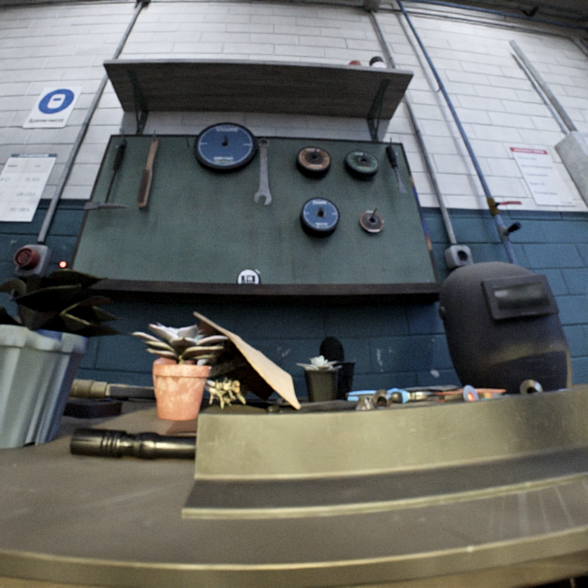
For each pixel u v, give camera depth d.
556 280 0.955
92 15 1.609
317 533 0.106
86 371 0.770
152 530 0.106
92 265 0.883
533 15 1.872
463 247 0.953
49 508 0.115
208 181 1.045
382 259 0.937
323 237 0.949
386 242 0.966
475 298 0.603
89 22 1.568
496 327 0.559
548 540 0.091
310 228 0.935
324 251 0.942
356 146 1.154
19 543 0.088
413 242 0.970
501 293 0.561
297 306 0.886
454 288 0.658
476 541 0.093
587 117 1.402
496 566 0.087
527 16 1.813
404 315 0.886
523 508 0.112
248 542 0.101
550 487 0.128
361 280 0.902
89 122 1.197
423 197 1.095
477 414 0.175
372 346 0.839
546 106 1.415
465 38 1.675
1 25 1.556
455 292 0.650
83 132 1.148
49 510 0.114
